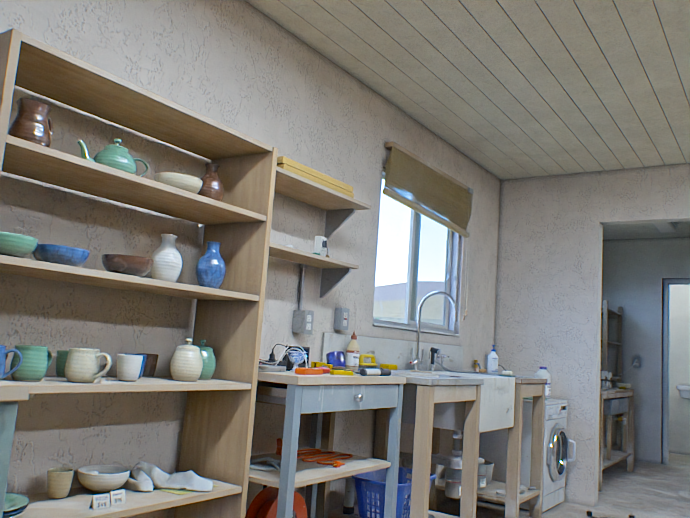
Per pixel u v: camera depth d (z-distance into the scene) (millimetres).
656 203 4736
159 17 2464
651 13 2725
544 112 3893
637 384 7262
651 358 7224
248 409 2323
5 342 1954
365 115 3681
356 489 3176
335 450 3376
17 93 1999
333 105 3418
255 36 2916
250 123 2878
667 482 5896
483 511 4284
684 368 8104
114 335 2273
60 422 2098
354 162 3577
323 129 3339
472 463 3335
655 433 7086
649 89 3467
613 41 2982
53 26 2102
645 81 3374
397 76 3533
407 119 4097
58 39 2116
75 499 1956
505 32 2971
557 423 4629
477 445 3363
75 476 2138
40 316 2048
